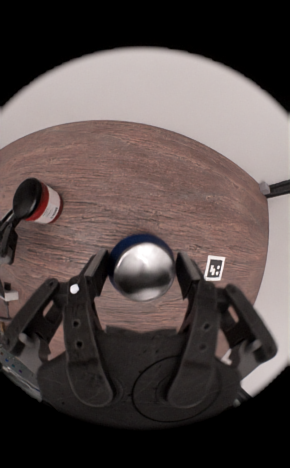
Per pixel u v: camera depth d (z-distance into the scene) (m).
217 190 0.229
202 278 0.071
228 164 0.239
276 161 0.123
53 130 0.161
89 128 0.180
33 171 0.163
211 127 0.157
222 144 0.197
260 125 0.066
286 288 0.154
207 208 0.225
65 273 0.184
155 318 0.212
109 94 0.103
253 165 0.206
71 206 0.184
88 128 0.179
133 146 0.198
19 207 0.097
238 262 0.245
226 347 0.271
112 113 0.164
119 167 0.195
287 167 0.102
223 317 0.053
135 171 0.200
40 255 0.175
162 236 0.210
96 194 0.191
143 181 0.203
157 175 0.206
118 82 0.071
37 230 0.173
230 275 0.241
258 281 0.274
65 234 0.183
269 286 0.236
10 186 0.149
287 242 0.187
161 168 0.207
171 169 0.211
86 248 0.190
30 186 0.100
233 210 0.239
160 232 0.209
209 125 0.154
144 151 0.201
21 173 0.155
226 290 0.053
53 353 0.169
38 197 0.106
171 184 0.211
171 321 0.218
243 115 0.074
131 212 0.201
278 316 0.140
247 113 0.062
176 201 0.213
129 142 0.196
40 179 0.168
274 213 0.250
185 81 0.054
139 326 0.208
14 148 0.133
